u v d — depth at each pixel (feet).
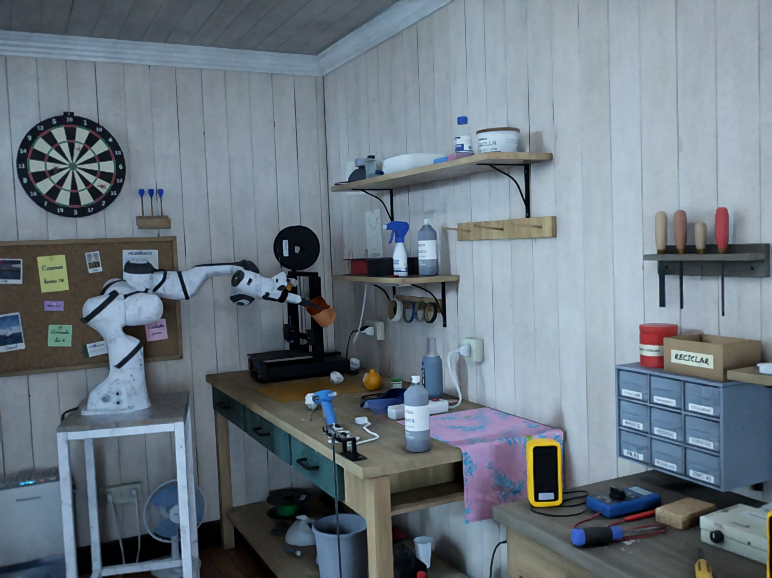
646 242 6.113
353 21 10.014
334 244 11.969
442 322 9.115
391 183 9.123
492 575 8.471
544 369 7.402
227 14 9.503
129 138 10.689
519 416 7.820
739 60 5.245
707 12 5.454
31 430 10.283
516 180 7.613
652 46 5.929
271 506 11.437
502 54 7.688
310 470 7.456
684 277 5.792
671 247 5.809
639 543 4.649
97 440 10.658
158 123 10.860
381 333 10.510
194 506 9.303
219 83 11.229
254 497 11.717
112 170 10.487
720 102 5.403
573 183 6.855
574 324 6.964
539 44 7.160
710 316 5.598
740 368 4.866
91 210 10.385
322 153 11.998
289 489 11.970
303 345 11.546
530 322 7.557
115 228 10.654
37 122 10.161
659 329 5.578
